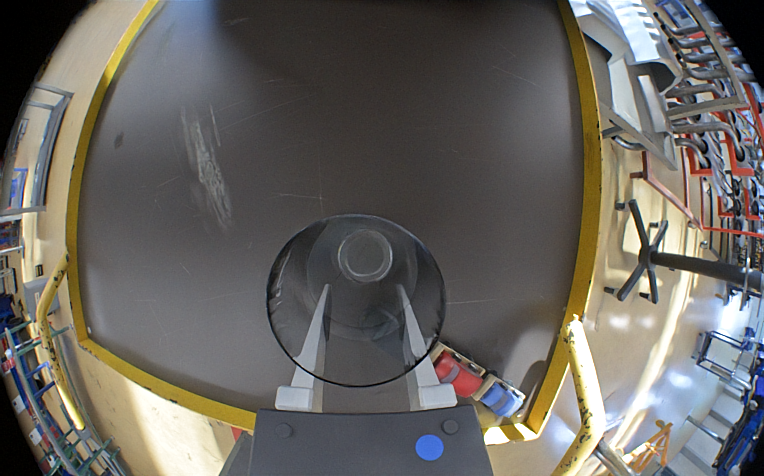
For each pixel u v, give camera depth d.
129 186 0.190
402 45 0.204
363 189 0.226
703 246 1.209
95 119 0.149
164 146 0.191
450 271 0.245
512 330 0.263
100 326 0.207
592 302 1.136
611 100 0.376
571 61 0.219
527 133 0.231
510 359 0.269
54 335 0.554
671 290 1.256
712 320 1.616
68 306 0.784
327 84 0.205
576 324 0.230
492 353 0.264
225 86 0.191
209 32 0.168
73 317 0.171
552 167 0.239
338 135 0.215
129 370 0.212
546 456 1.325
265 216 0.220
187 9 0.144
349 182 0.224
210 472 1.099
